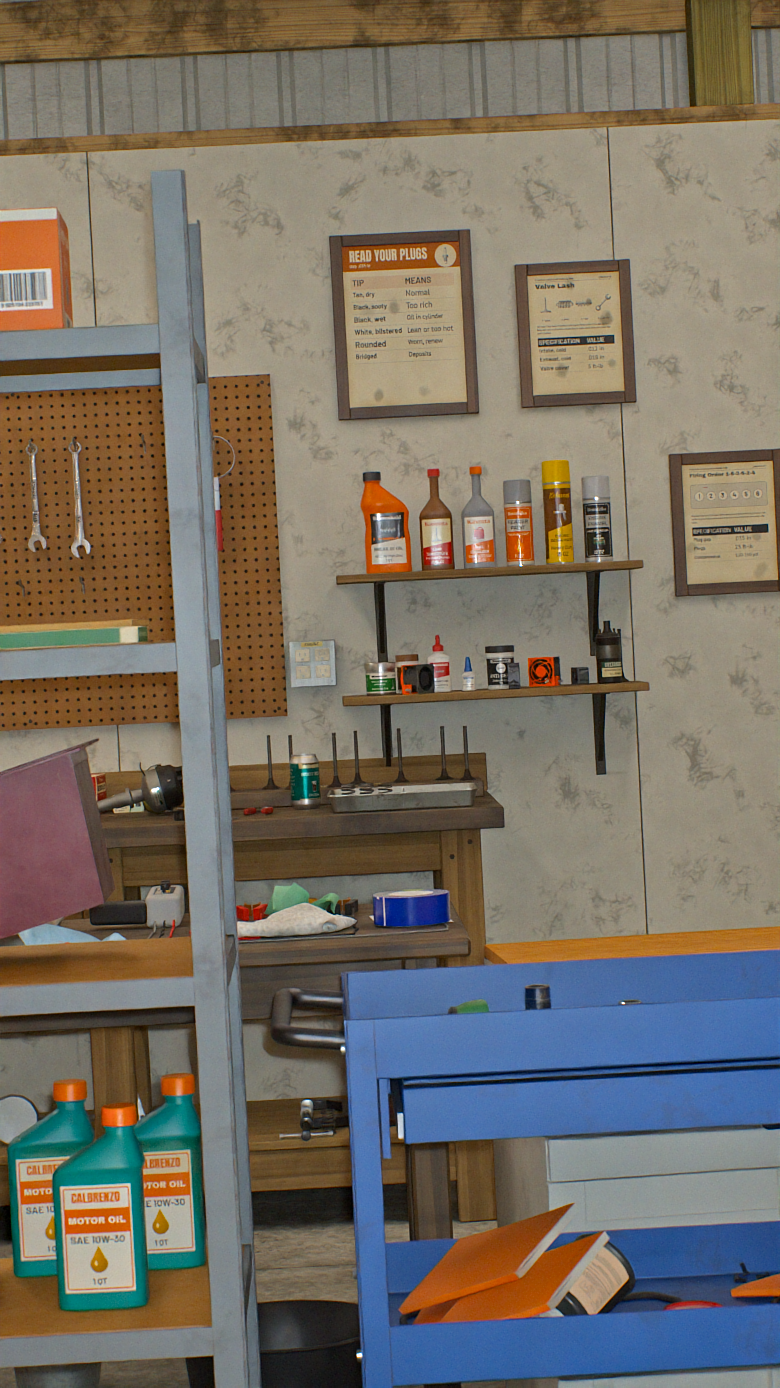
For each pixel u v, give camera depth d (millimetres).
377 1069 3346
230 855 3741
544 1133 3387
